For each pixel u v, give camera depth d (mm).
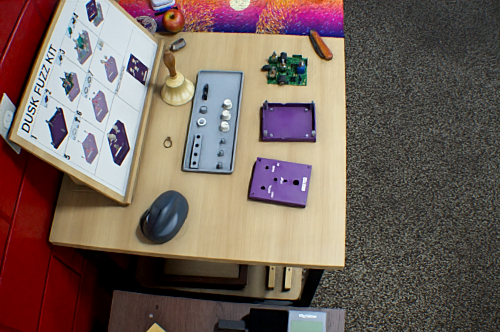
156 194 1075
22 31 874
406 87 2191
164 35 1273
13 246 895
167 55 1049
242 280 1584
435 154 2036
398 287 1800
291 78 1187
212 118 1148
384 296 1789
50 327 1056
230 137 1124
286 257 1001
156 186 1083
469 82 2192
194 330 1113
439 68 2233
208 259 1019
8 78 843
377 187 1984
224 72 1199
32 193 973
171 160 1109
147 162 1110
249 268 1622
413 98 2163
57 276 1102
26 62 906
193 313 1131
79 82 989
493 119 2100
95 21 1051
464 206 1926
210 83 1192
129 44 1145
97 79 1038
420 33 2330
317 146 1108
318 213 1039
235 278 1588
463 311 1738
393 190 1975
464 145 2048
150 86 1179
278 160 1077
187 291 1597
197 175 1090
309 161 1092
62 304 1128
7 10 807
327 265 989
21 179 923
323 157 1095
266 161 1077
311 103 1122
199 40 1258
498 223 1884
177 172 1096
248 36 1256
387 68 2241
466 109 2128
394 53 2279
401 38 2319
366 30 2347
